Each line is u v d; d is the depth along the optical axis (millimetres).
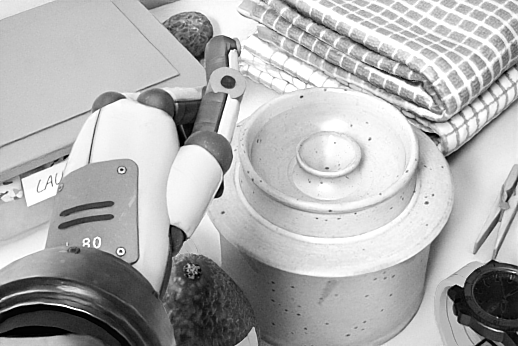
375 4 783
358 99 668
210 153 445
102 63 734
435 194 645
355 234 621
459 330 664
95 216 417
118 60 736
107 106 449
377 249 617
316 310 641
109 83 721
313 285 627
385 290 641
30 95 713
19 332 424
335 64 776
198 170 437
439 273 710
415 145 637
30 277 379
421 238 624
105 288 377
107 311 376
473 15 773
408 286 656
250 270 644
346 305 638
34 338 370
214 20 887
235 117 462
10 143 686
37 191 706
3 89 717
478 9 777
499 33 763
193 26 834
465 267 638
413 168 625
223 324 592
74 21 764
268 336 670
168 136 439
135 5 778
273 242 621
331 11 767
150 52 741
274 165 659
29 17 770
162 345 387
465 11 776
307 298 635
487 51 752
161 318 390
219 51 473
